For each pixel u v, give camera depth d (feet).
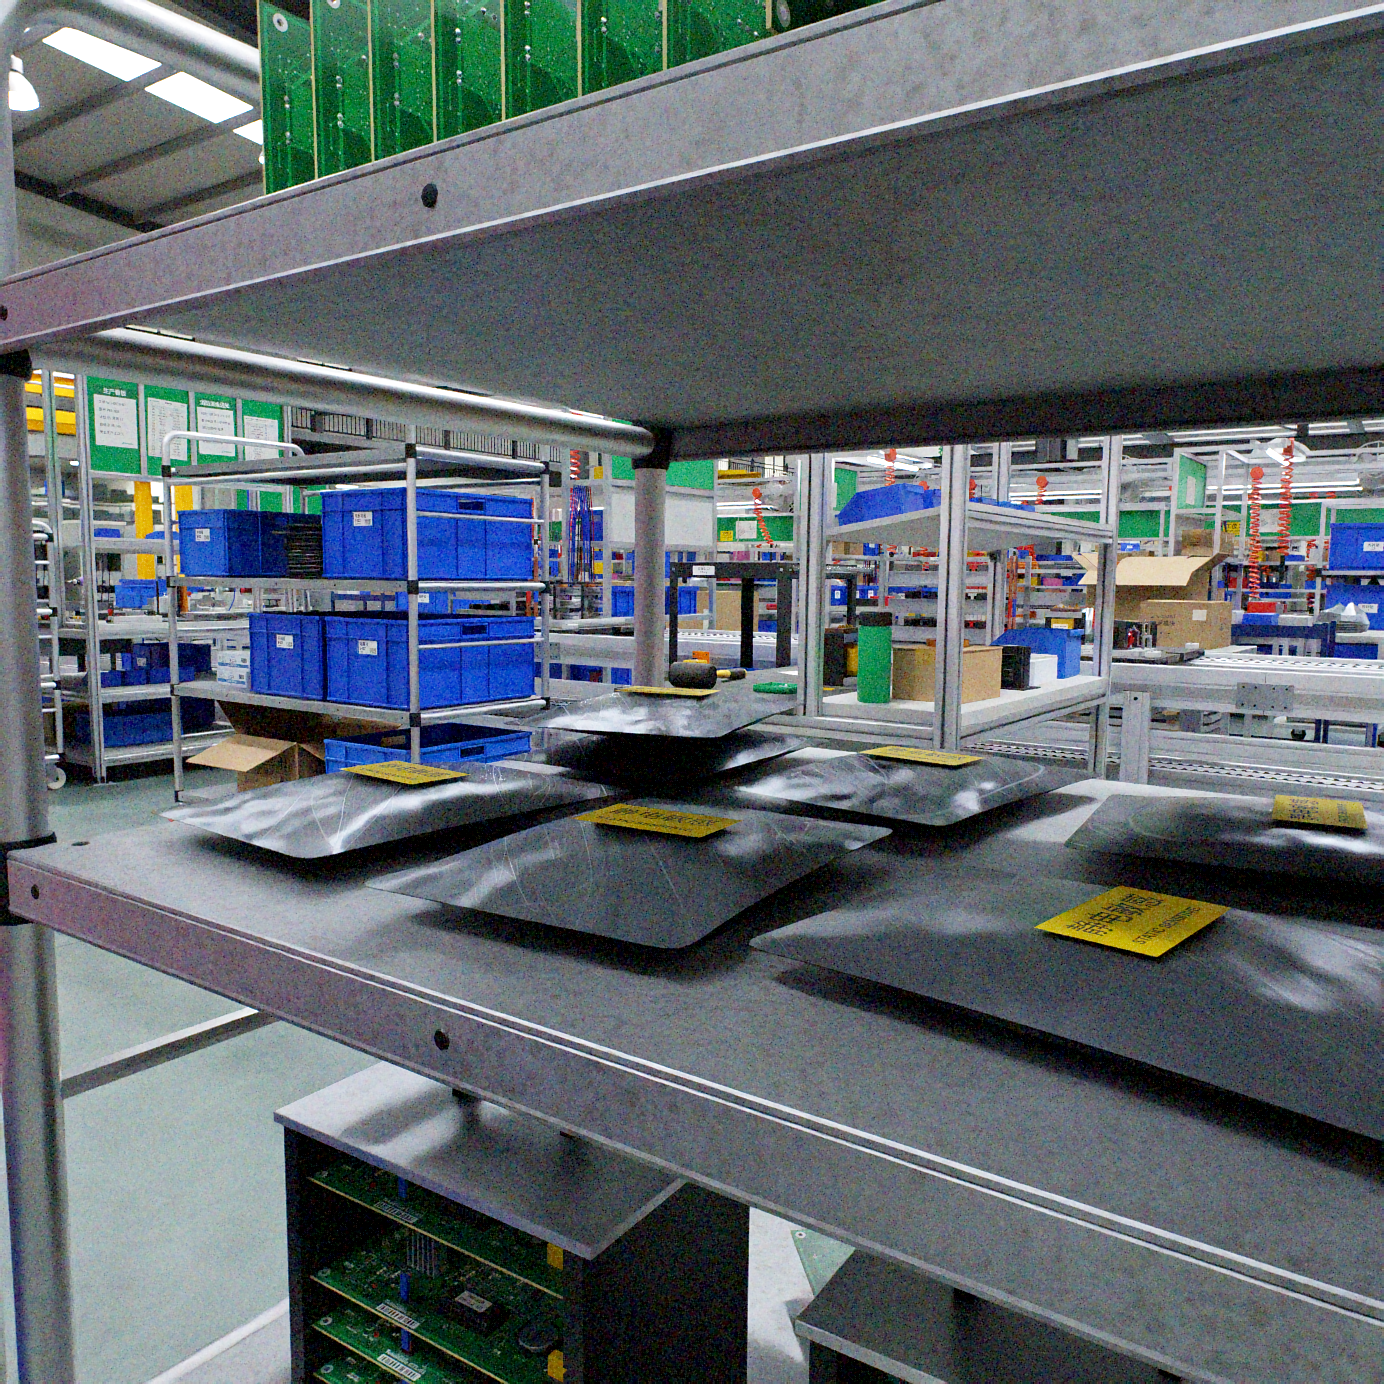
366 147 1.547
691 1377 1.950
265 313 1.851
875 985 1.283
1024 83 0.793
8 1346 4.672
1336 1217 0.824
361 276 1.613
